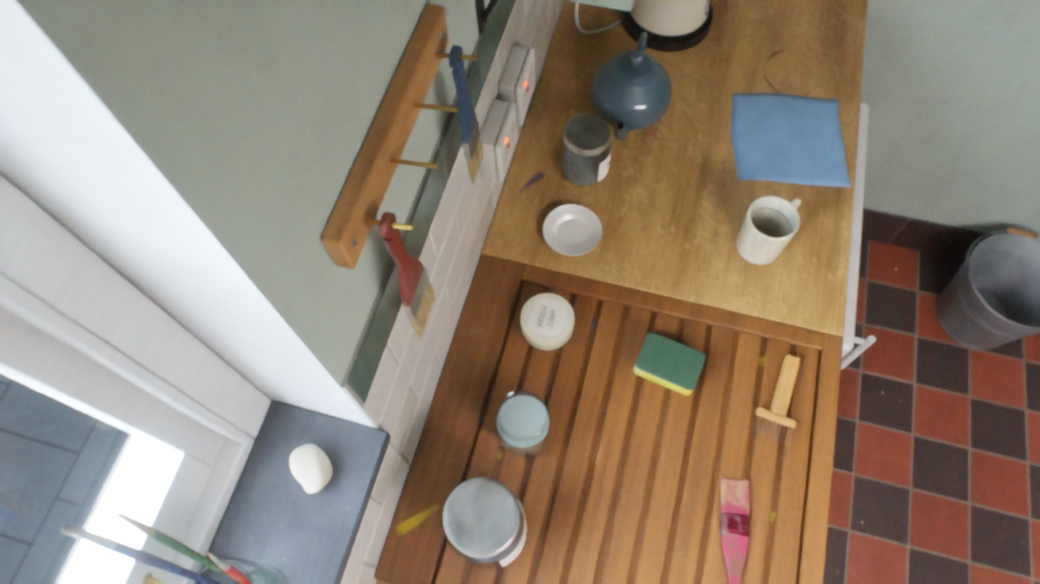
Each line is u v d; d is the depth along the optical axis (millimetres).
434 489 1027
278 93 468
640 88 1201
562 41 1396
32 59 302
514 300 1155
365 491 813
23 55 301
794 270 1158
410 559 987
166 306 613
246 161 449
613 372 1107
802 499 1004
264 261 502
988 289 2082
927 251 2156
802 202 1214
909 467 1884
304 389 765
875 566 1781
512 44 1073
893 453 1902
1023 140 1680
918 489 1860
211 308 578
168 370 644
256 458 834
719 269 1164
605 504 1013
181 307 602
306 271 573
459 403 1082
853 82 1325
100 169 387
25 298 468
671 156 1266
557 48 1388
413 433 1022
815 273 1154
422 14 687
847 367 2015
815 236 1184
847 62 1347
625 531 995
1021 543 1790
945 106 1655
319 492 814
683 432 1053
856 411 1955
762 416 1052
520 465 1042
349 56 558
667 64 1360
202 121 396
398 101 640
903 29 1503
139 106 344
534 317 1104
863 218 2100
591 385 1091
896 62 1583
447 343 1106
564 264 1179
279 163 491
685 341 1116
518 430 988
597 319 1147
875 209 2062
